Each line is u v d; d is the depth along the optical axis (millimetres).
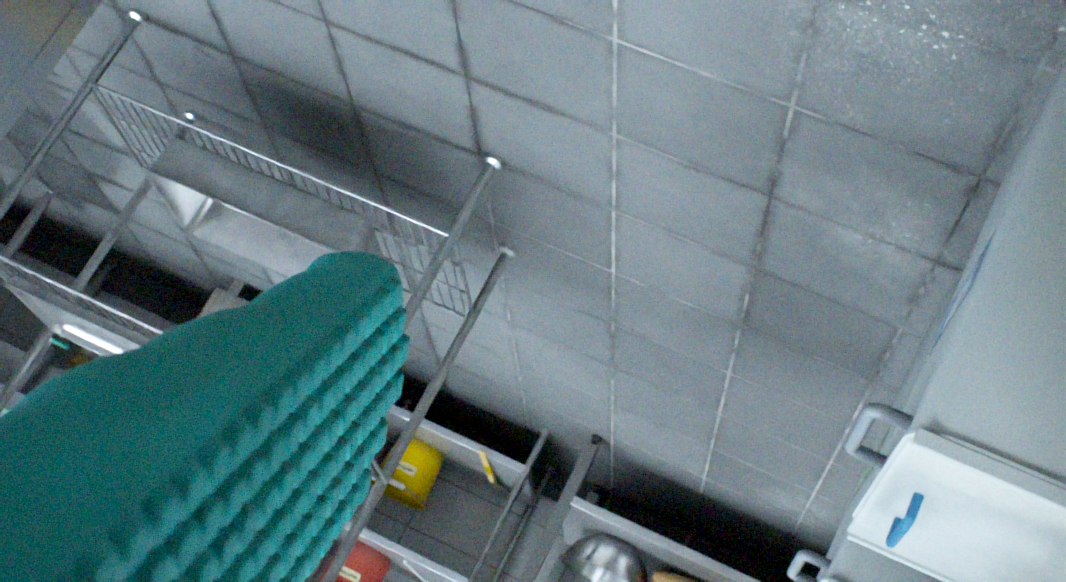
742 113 2161
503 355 3862
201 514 72
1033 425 1238
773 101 2090
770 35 1945
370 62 2620
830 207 2290
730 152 2285
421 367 4382
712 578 4029
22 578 55
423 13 2357
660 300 2982
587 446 4107
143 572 66
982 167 1987
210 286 4739
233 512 77
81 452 65
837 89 1985
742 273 2671
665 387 3463
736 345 3005
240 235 3105
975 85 1829
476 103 2563
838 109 2028
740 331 2926
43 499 60
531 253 3092
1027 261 1309
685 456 3898
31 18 1440
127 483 64
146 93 3346
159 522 65
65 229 5002
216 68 3001
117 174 4072
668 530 4632
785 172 2258
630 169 2507
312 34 2631
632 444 4039
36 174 4509
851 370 2835
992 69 1784
